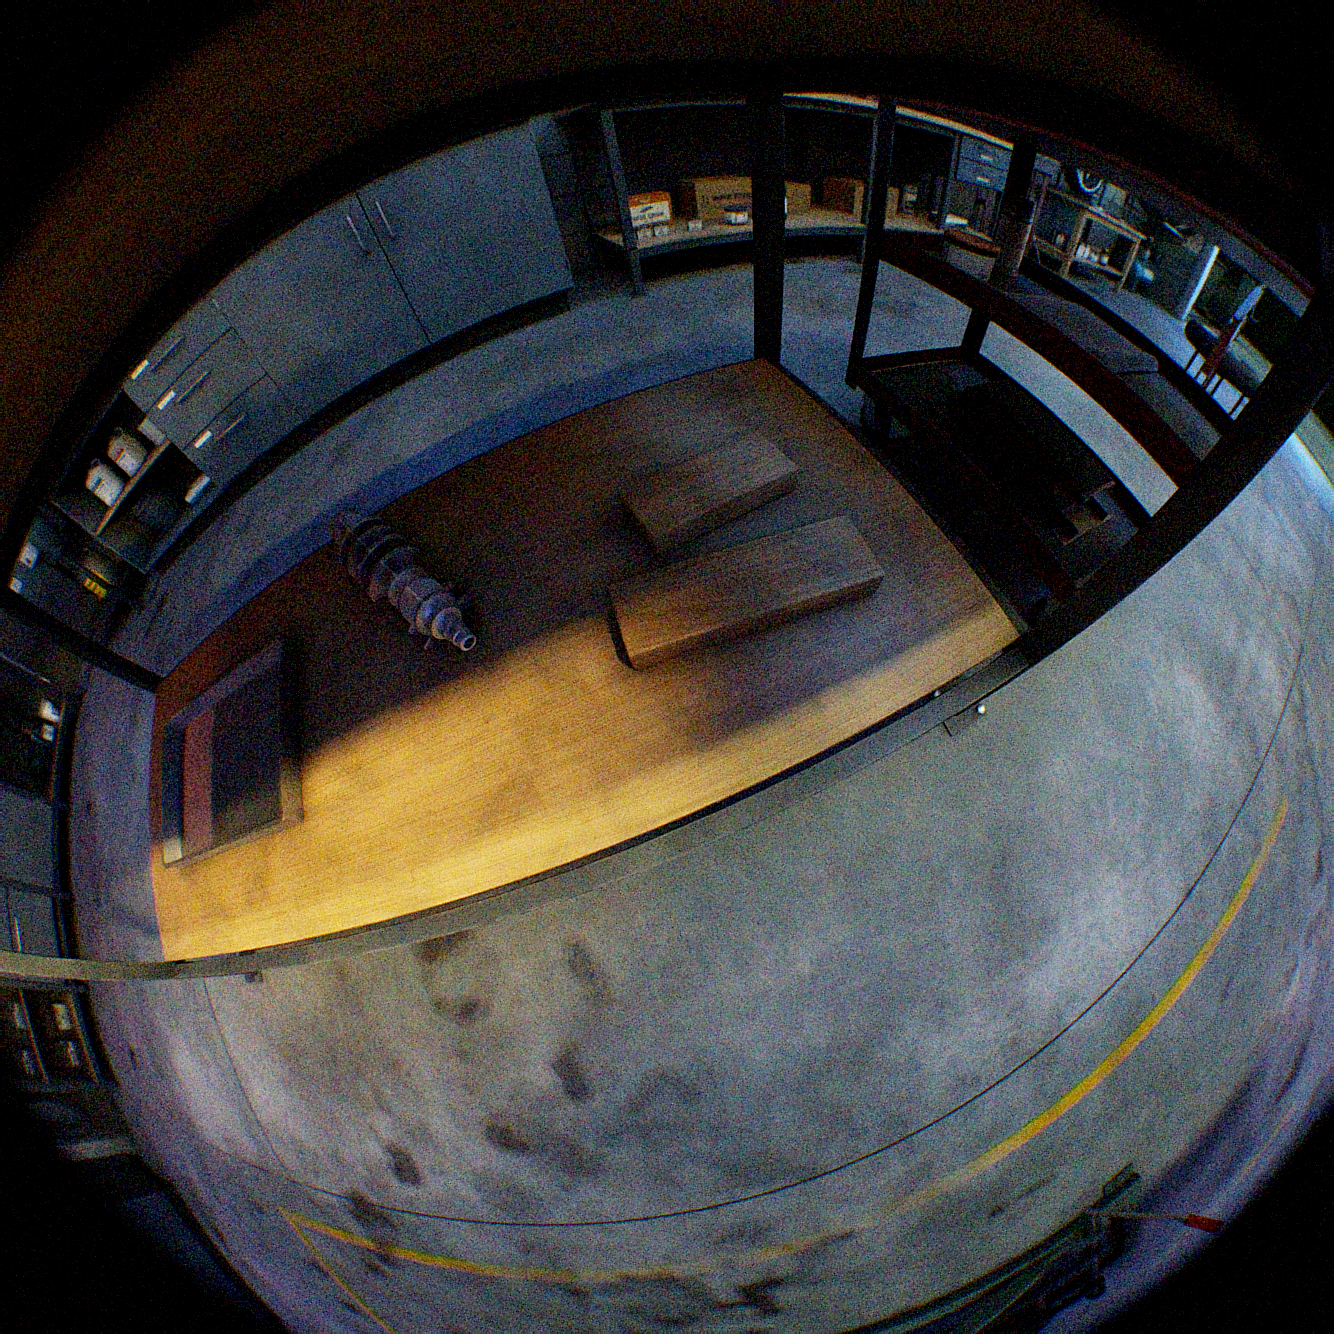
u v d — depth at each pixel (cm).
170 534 119.1
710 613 46.3
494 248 103.5
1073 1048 39.2
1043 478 63.8
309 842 44.6
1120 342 39.6
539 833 43.5
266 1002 54.2
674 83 22.9
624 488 60.7
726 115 99.6
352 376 119.3
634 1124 46.4
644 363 117.1
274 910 40.7
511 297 124.1
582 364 121.1
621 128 98.5
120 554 97.6
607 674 49.7
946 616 48.2
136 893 63.9
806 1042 50.7
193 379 75.6
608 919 61.9
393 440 119.7
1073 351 34.9
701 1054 51.6
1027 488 67.8
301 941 61.1
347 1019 54.4
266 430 113.8
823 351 113.3
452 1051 52.7
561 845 42.8
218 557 116.6
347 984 57.7
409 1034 53.8
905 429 96.3
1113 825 55.2
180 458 122.4
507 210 92.1
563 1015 55.6
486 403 118.9
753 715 46.2
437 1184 37.8
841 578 46.4
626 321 131.9
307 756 49.6
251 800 47.4
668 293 140.7
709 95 66.5
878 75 13.8
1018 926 52.5
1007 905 54.4
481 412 117.0
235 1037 48.5
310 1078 46.9
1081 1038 39.7
